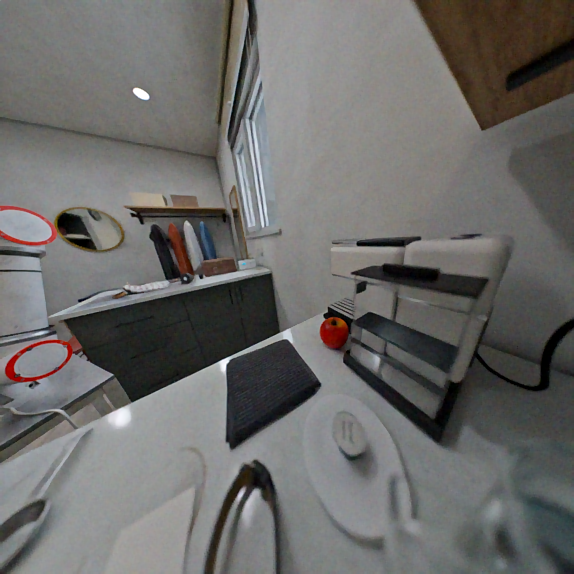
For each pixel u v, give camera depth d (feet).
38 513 0.461
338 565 0.358
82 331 2.541
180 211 7.082
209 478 0.511
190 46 3.336
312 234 2.278
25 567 0.391
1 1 2.542
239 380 0.832
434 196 1.025
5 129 4.600
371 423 0.598
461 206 0.931
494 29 0.353
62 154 5.227
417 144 1.038
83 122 4.963
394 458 0.498
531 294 0.793
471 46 0.383
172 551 0.387
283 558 0.372
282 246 3.288
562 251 0.697
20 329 1.340
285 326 4.379
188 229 6.281
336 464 0.508
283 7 1.752
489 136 0.791
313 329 1.272
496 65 0.436
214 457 0.561
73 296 6.027
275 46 2.018
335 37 1.336
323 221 2.009
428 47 0.897
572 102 0.610
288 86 1.983
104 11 2.747
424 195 1.068
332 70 1.428
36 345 1.381
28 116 4.584
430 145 0.985
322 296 2.431
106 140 5.677
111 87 4.004
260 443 0.587
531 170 0.716
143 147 6.227
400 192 1.188
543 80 0.500
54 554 0.404
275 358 0.963
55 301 5.806
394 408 0.660
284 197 2.732
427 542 0.375
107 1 2.642
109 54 3.342
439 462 0.499
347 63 1.301
